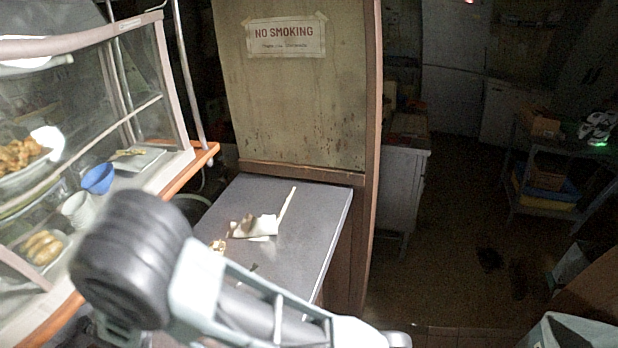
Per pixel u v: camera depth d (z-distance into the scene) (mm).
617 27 1839
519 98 2406
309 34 720
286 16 708
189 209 1241
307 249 764
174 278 200
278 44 764
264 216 821
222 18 762
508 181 2066
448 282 1642
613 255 818
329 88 800
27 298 393
